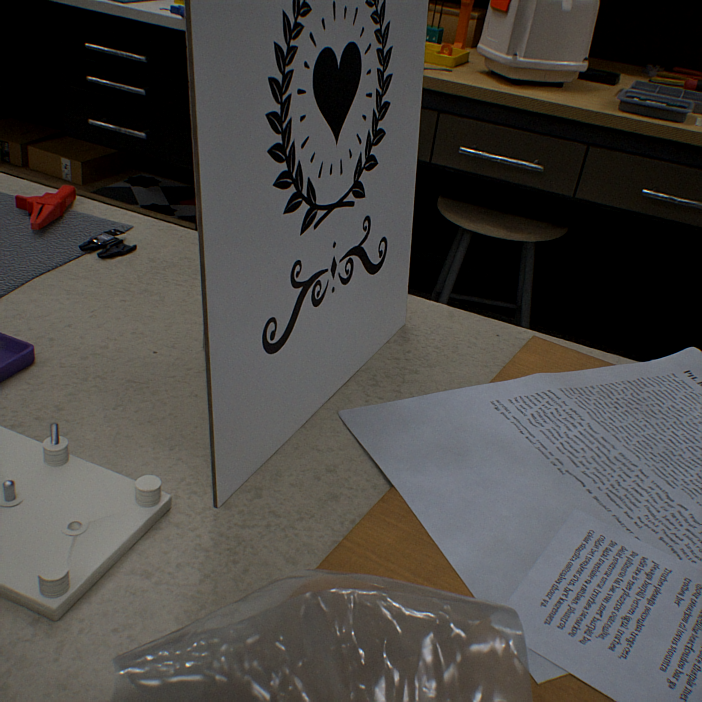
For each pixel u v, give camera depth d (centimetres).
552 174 159.2
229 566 37.9
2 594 34.8
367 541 39.9
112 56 195.8
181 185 260.4
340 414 49.9
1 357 50.3
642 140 151.2
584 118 151.5
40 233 67.4
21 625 33.7
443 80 158.9
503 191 201.0
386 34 46.9
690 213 152.2
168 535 39.2
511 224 180.6
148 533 39.2
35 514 38.2
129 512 39.1
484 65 177.9
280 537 40.0
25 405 46.8
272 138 37.9
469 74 166.4
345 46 42.6
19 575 35.0
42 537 37.0
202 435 46.4
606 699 33.7
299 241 42.7
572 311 237.3
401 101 51.1
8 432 43.2
